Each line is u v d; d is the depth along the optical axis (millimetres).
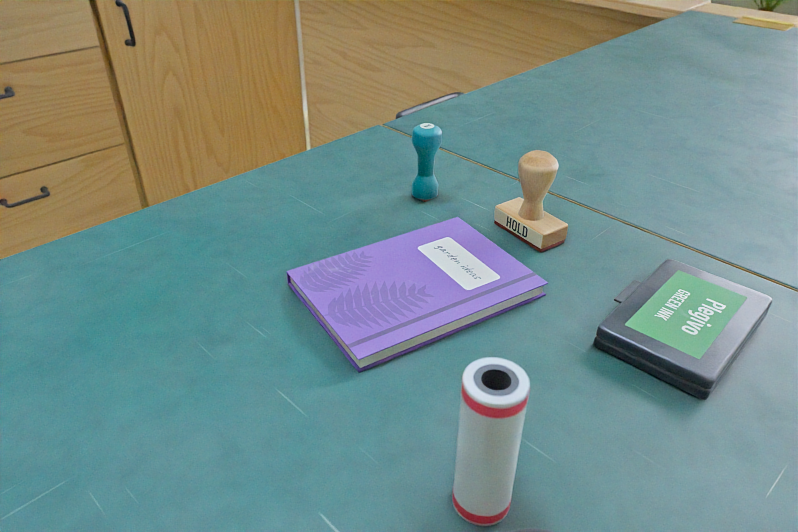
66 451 330
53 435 339
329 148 643
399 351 391
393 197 559
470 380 261
